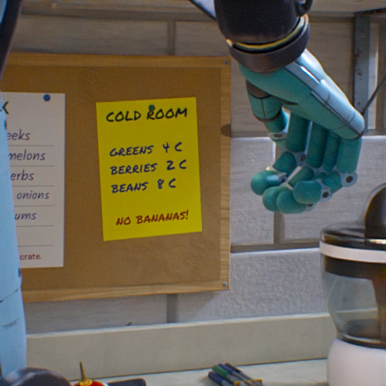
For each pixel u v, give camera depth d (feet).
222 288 4.786
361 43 4.947
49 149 4.479
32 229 4.482
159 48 4.667
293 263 4.952
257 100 3.113
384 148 5.060
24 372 1.516
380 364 4.132
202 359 4.766
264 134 4.871
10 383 1.477
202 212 4.724
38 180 4.474
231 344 4.807
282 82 2.880
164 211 4.664
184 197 4.689
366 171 5.038
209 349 4.774
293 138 3.308
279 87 2.893
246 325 4.823
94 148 4.543
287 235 4.930
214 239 4.753
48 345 4.533
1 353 1.496
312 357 4.944
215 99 4.704
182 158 4.672
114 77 4.548
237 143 4.819
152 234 4.654
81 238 4.555
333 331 4.969
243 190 4.844
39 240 4.495
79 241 4.553
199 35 4.719
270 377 4.648
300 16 2.806
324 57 4.925
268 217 4.893
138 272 4.649
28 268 4.491
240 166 4.831
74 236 4.544
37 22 4.486
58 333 4.557
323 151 3.262
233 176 4.823
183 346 4.732
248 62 2.847
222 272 4.780
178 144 4.661
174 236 4.690
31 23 4.479
